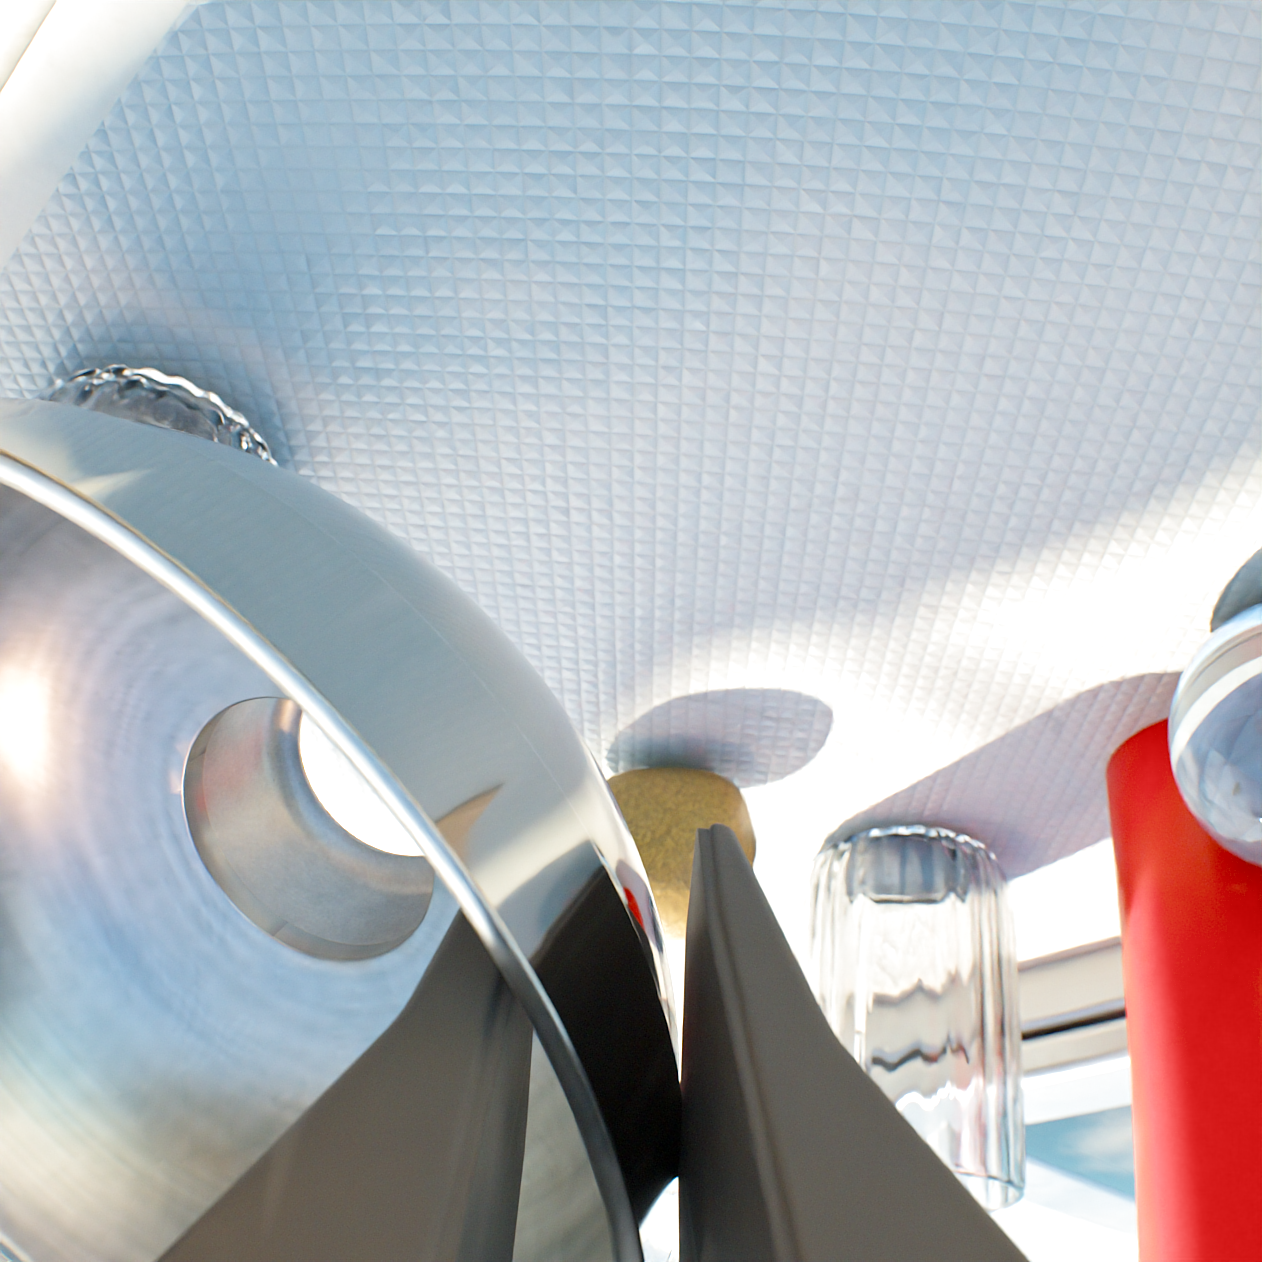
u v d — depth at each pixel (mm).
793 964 86
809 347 222
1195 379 215
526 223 208
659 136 191
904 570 267
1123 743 309
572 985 85
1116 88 173
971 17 168
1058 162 185
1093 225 193
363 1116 69
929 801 343
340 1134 67
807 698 310
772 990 83
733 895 94
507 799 88
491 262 215
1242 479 232
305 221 212
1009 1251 61
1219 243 191
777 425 238
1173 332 207
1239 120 173
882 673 298
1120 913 294
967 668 292
